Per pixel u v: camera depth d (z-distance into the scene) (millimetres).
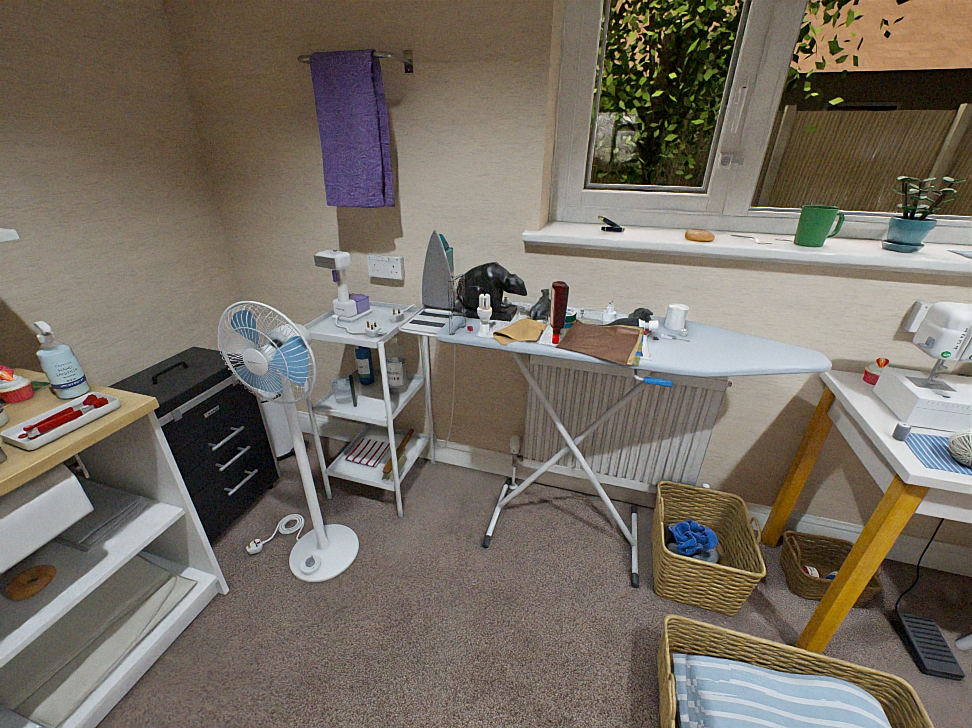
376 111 1314
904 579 1543
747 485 1676
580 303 1551
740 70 1310
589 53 1401
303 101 1523
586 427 1667
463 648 1323
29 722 1068
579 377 1574
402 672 1262
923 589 1509
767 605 1453
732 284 1376
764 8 1235
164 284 1660
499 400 1845
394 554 1619
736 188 1443
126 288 1531
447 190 1512
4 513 868
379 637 1350
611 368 1520
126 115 1454
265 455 1814
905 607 1450
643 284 1457
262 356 1140
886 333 1310
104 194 1425
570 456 1744
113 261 1479
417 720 1158
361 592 1483
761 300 1372
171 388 1425
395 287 1749
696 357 1162
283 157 1641
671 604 1453
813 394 1452
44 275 1304
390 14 1324
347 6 1349
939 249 1275
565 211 1635
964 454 950
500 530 1722
